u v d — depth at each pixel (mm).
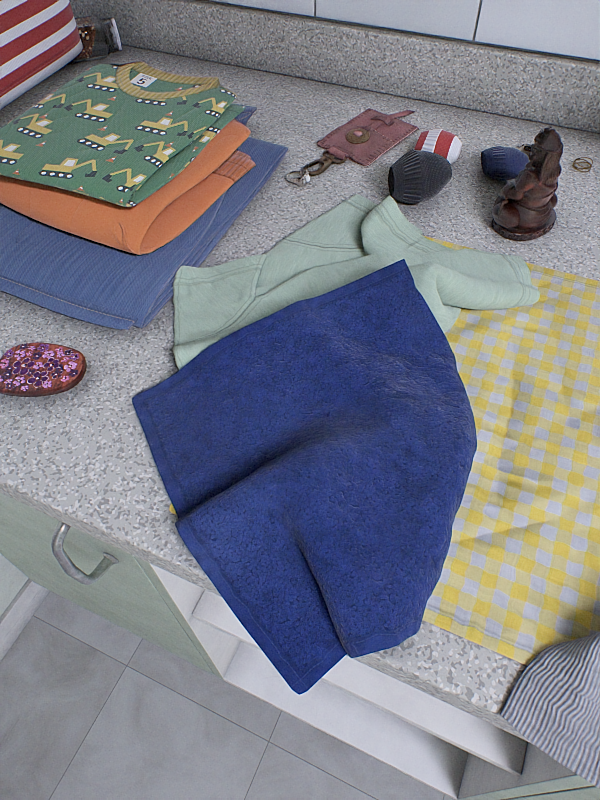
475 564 381
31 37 669
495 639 353
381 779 1080
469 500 408
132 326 520
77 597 1094
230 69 808
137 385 480
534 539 390
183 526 377
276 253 558
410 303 455
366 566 355
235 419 438
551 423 444
